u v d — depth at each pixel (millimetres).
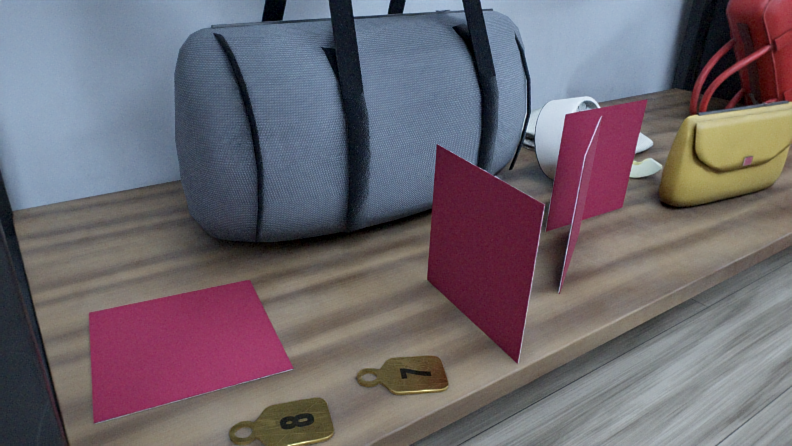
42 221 659
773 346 939
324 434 391
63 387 426
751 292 1083
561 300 552
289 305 529
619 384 845
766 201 785
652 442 749
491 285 480
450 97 623
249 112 516
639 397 823
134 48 716
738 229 704
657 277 596
